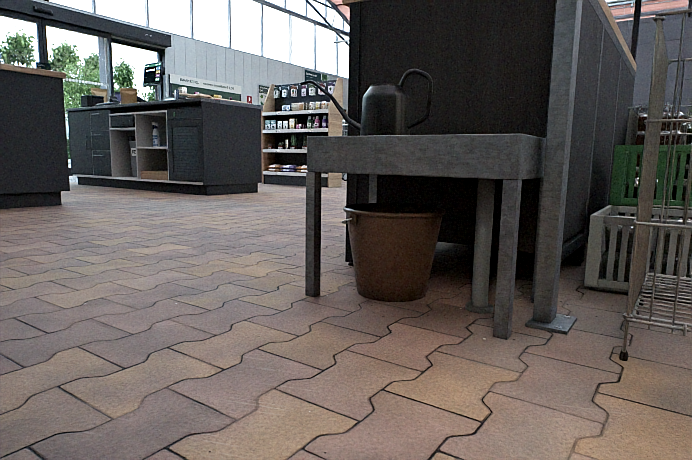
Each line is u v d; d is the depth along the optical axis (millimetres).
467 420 692
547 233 1070
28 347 923
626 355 909
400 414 705
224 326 1056
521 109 1303
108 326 1043
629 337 1034
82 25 7558
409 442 636
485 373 846
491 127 1353
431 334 1031
